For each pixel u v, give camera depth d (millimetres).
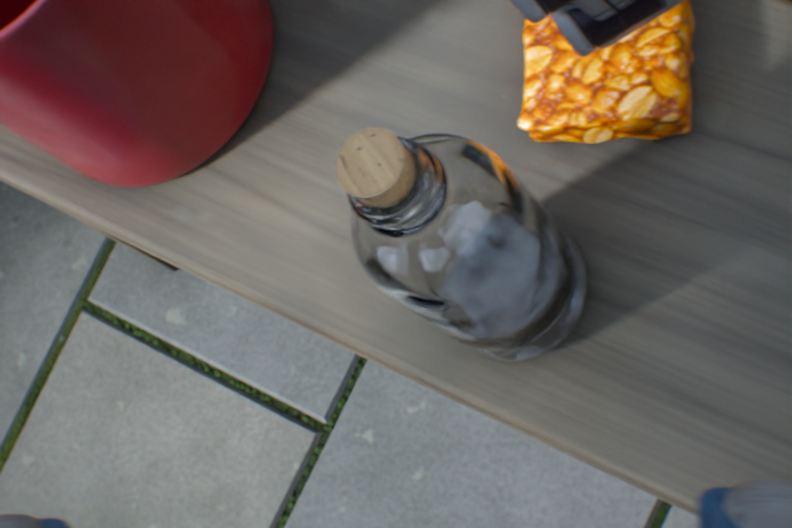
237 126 451
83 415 1462
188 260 450
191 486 1398
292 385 1389
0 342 1522
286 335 1406
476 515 1291
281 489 1364
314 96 450
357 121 442
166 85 418
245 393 1408
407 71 441
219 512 1380
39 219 1546
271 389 1396
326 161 442
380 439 1342
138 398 1445
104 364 1469
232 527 1371
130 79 407
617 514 1247
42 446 1469
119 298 1484
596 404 393
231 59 436
